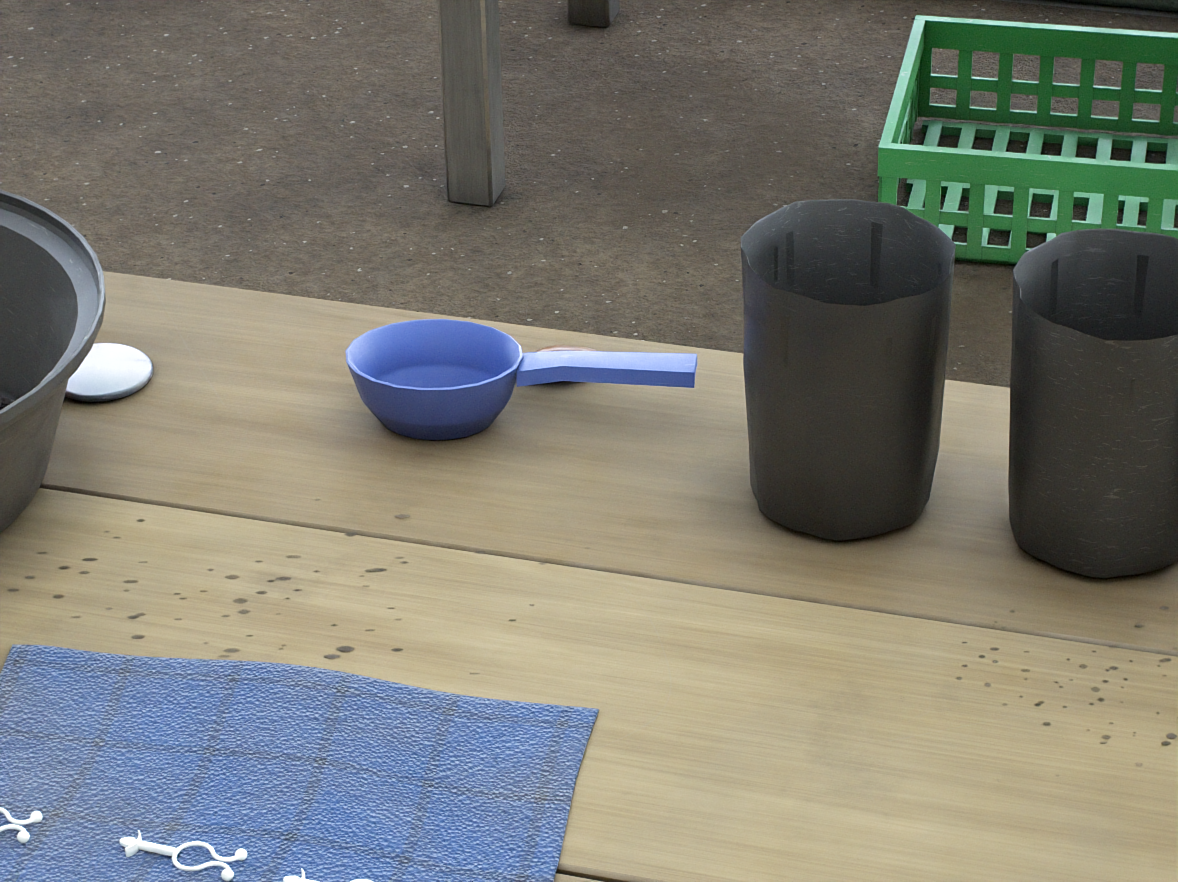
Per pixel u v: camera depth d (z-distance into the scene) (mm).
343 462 1558
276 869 1289
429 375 1608
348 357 1568
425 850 1297
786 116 3645
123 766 1350
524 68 3772
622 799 1324
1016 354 1425
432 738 1362
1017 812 1311
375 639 1427
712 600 1448
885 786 1328
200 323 1680
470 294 3301
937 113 3606
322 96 3717
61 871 1291
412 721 1372
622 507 1518
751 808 1317
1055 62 3754
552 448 1565
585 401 1603
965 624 1432
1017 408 1438
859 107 3662
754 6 3911
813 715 1371
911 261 1488
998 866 1282
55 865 1294
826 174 3518
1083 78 3541
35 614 1450
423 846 1299
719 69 3758
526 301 3285
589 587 1459
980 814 1311
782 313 1423
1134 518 1431
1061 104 3657
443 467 1552
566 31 3860
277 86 3743
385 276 3338
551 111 3670
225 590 1463
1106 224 3264
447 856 1293
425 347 1604
